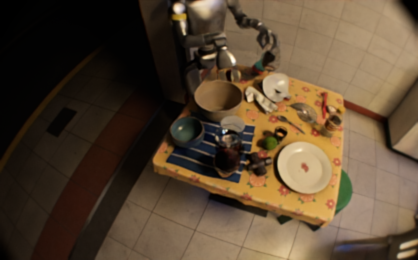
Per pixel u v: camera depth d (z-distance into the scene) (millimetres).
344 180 1017
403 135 1329
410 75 1184
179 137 814
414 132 1214
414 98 1201
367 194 1384
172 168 766
